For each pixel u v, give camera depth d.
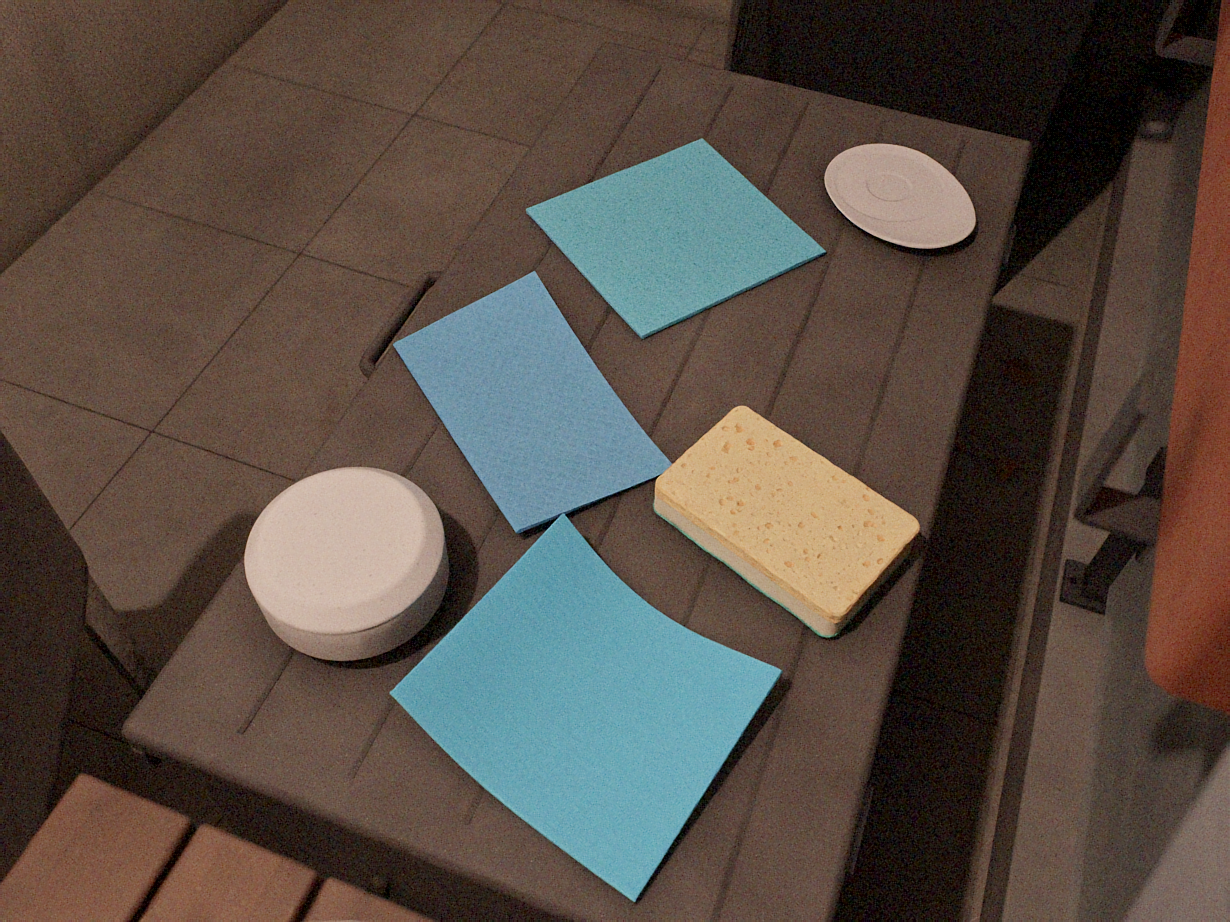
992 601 1.432
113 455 1.548
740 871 0.669
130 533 1.471
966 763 1.300
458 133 1.999
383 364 0.910
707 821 0.687
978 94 1.448
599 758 0.704
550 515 0.806
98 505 1.497
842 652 0.759
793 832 0.684
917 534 0.782
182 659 0.747
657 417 0.881
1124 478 1.430
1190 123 1.884
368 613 0.693
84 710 1.321
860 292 0.971
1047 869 1.130
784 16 1.466
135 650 1.214
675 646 0.753
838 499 0.789
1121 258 1.681
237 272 1.772
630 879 0.656
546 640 0.740
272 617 0.703
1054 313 1.749
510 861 0.670
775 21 1.476
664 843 0.665
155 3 1.897
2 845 0.843
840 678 0.747
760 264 0.983
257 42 2.155
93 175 1.880
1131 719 1.338
